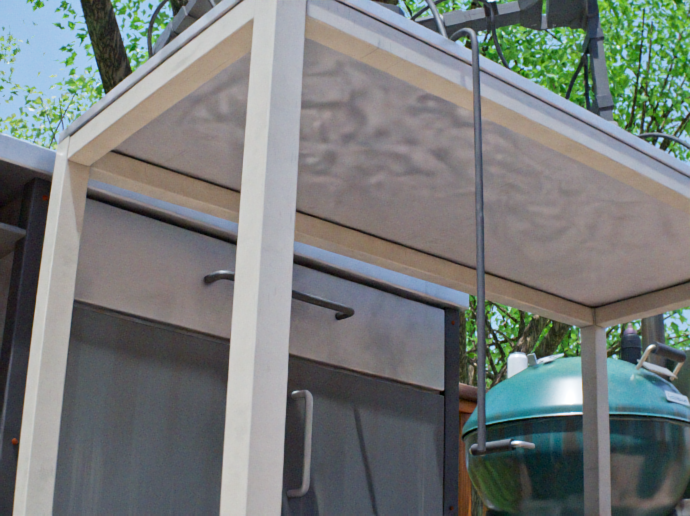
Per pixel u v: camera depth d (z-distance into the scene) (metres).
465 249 1.554
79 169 1.237
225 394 1.399
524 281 1.684
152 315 1.353
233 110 1.165
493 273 1.652
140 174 1.292
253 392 0.778
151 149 1.270
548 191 1.338
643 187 1.230
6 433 1.180
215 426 1.375
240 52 0.981
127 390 1.301
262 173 0.840
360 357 1.578
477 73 0.982
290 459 1.443
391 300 1.651
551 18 1.705
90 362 1.276
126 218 1.363
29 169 1.271
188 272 1.408
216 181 1.355
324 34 0.945
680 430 2.195
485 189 1.342
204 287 1.419
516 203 1.380
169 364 1.352
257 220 0.829
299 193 1.381
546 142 1.131
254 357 0.787
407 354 1.646
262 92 0.873
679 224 1.422
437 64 1.011
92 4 6.293
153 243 1.382
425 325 1.689
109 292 1.319
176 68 1.033
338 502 1.480
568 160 1.247
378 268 1.626
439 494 1.618
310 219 1.446
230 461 0.777
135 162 1.291
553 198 1.358
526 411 2.207
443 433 1.657
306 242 1.461
